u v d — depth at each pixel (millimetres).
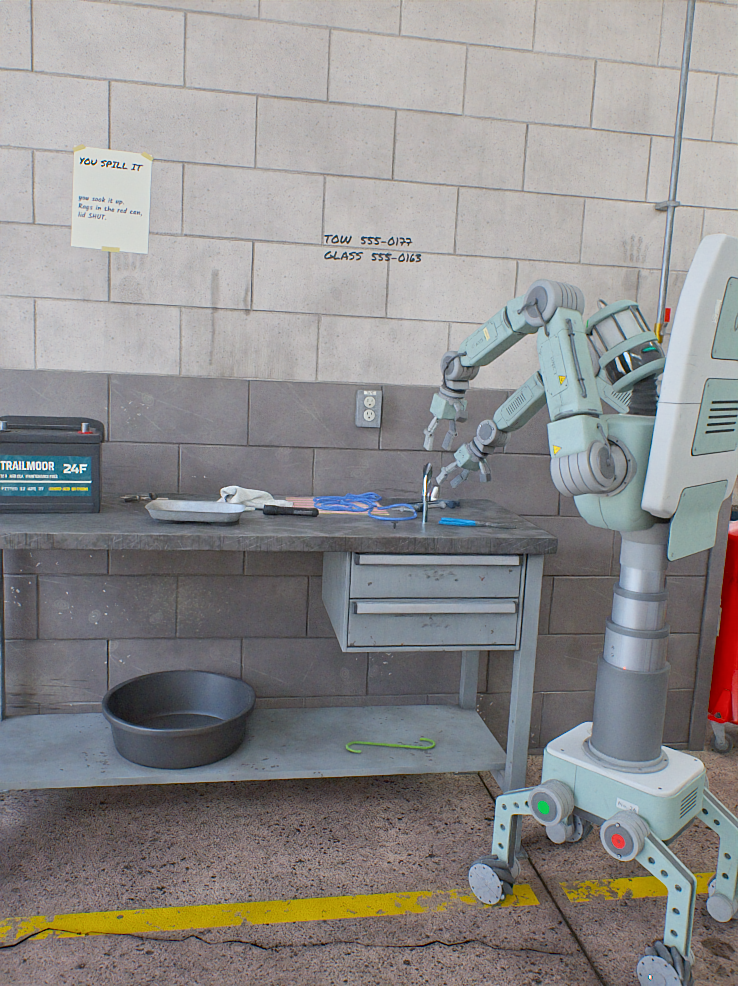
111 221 2370
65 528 1949
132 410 2462
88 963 1803
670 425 1657
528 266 2595
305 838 2307
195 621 2591
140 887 2064
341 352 2538
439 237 2535
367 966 1836
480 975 1825
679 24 2559
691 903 1788
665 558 1904
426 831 2370
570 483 1683
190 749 2201
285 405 2535
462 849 2292
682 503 1759
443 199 2520
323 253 2484
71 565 2501
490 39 2471
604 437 1676
